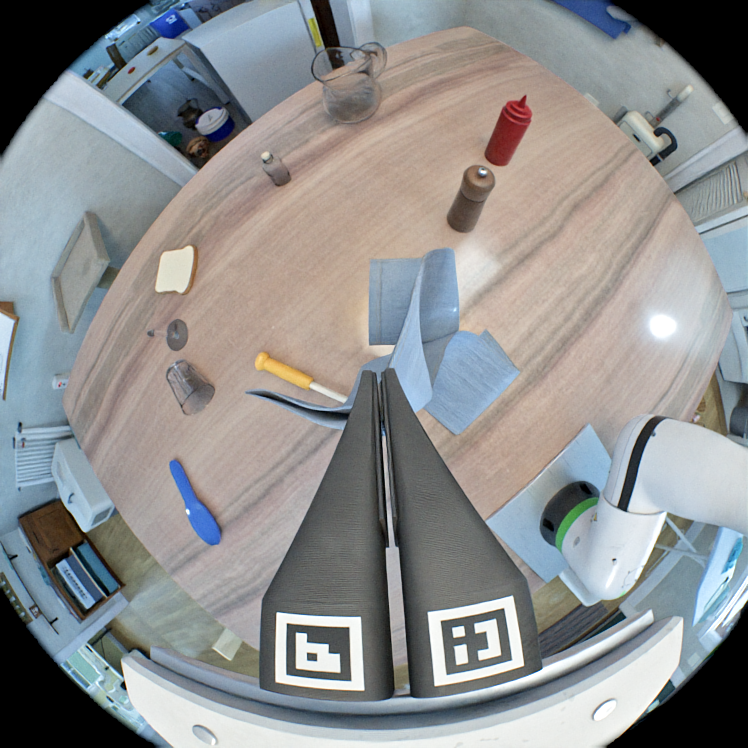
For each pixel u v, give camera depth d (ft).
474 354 1.715
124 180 2.161
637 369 1.670
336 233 1.761
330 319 1.789
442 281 1.426
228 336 1.836
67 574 3.572
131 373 1.912
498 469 1.771
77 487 3.379
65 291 2.077
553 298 1.696
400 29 2.388
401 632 1.883
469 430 1.771
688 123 1.067
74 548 4.335
